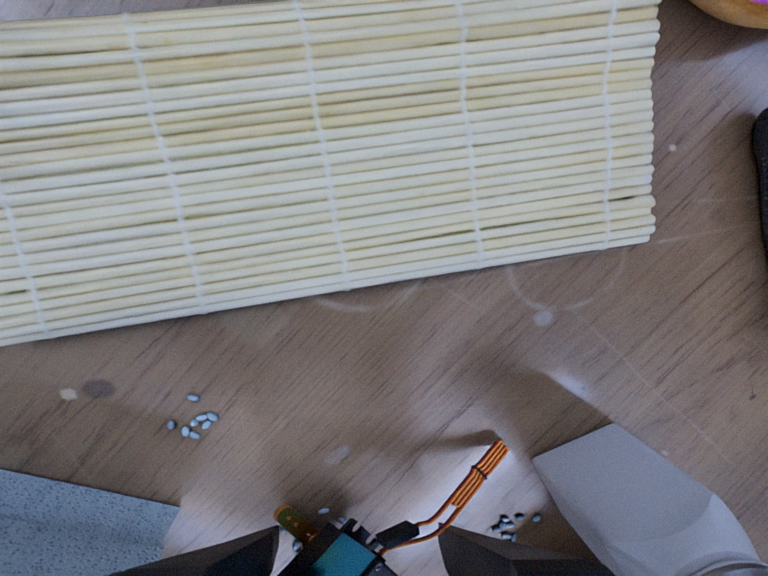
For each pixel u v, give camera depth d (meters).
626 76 0.169
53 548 0.161
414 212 0.172
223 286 0.168
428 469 0.215
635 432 0.227
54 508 0.177
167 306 0.167
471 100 0.166
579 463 0.204
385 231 0.173
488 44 0.160
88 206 0.157
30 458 0.186
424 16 0.154
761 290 0.215
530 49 0.161
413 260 0.177
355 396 0.199
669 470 0.183
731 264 0.209
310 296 0.185
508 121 0.168
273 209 0.166
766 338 0.223
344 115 0.162
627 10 0.161
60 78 0.144
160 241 0.162
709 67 0.183
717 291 0.212
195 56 0.147
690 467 0.238
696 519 0.161
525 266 0.195
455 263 0.180
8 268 0.157
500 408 0.212
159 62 0.146
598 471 0.196
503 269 0.194
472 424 0.212
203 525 0.206
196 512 0.203
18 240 0.155
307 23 0.150
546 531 0.235
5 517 0.166
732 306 0.215
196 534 0.206
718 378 0.225
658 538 0.160
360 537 0.198
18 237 0.155
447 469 0.216
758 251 0.209
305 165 0.164
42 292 0.160
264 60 0.151
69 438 0.186
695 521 0.160
